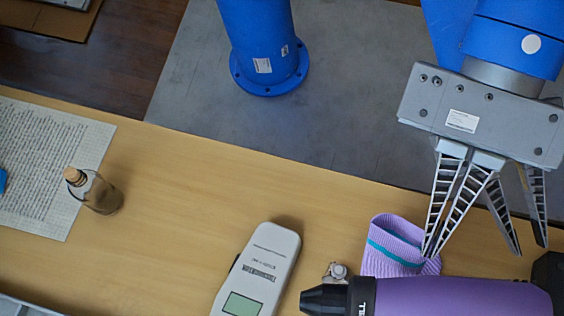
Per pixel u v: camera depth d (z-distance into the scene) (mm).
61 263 675
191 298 665
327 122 872
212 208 694
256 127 870
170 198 697
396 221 531
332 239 684
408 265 504
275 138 865
